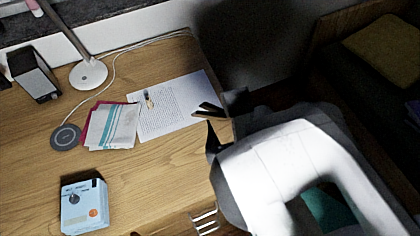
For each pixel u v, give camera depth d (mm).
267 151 319
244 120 449
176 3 1090
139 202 803
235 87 1717
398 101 1345
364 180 268
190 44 1127
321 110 323
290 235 324
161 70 1060
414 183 1252
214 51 1390
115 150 891
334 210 773
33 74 887
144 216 782
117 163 868
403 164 1268
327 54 1525
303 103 346
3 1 954
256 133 346
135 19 1074
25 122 957
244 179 313
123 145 883
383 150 1364
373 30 1449
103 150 893
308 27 1537
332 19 1475
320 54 1557
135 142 904
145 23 1106
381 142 1350
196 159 867
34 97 951
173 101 983
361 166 278
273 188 313
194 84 1020
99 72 1036
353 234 398
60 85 1037
